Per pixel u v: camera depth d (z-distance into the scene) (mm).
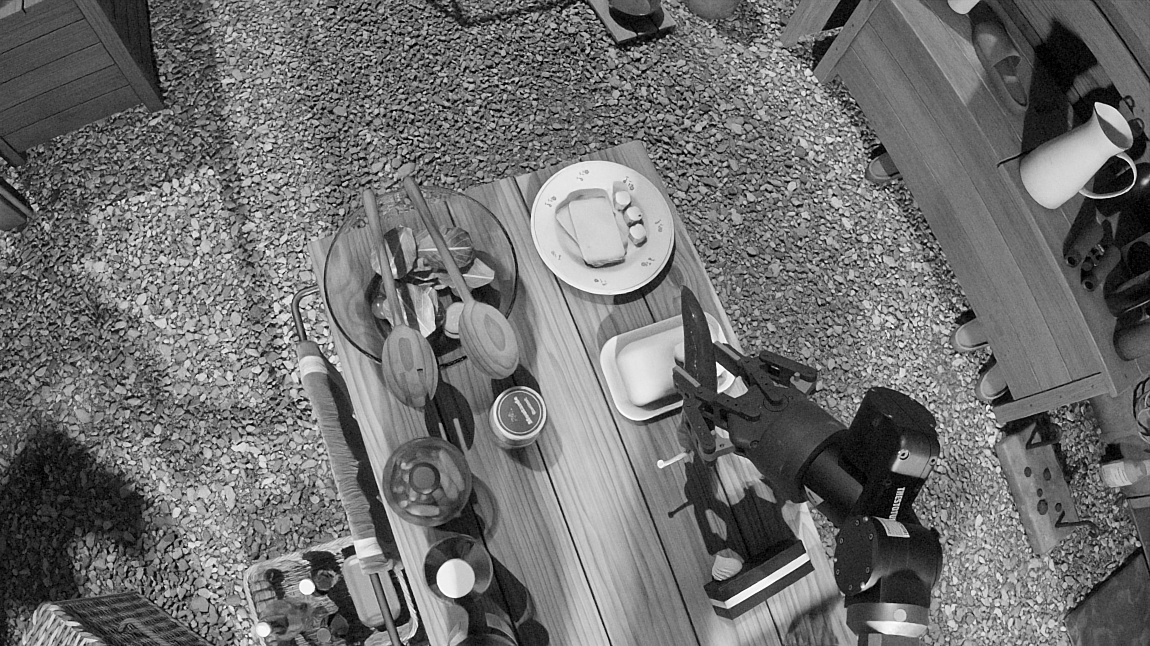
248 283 1685
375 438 799
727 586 684
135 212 1756
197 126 1862
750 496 767
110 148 1836
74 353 1623
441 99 1879
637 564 744
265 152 1828
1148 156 1183
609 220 876
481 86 1884
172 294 1670
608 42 1935
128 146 1843
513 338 725
